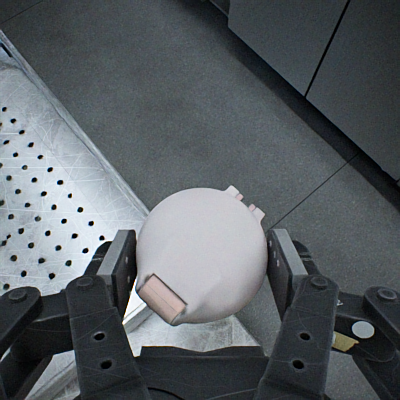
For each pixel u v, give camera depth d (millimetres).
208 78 1535
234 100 1498
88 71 1544
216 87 1519
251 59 1569
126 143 1429
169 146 1425
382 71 1005
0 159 394
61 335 108
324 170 1393
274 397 66
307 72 1251
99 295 106
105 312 92
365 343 106
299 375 73
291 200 1351
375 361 108
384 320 97
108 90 1512
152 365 83
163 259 133
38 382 320
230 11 1383
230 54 1578
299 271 120
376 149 1216
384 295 103
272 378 73
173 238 135
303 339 85
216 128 1453
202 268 133
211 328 396
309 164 1401
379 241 1300
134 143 1429
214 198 146
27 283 349
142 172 1387
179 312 131
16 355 107
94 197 379
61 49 1583
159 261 133
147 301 135
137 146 1424
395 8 865
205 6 1670
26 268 354
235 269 135
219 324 398
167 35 1612
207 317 137
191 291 131
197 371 82
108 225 369
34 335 105
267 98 1502
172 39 1604
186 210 141
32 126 407
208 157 1409
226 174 1385
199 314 135
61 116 410
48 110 414
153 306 134
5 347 92
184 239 135
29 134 404
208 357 86
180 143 1430
